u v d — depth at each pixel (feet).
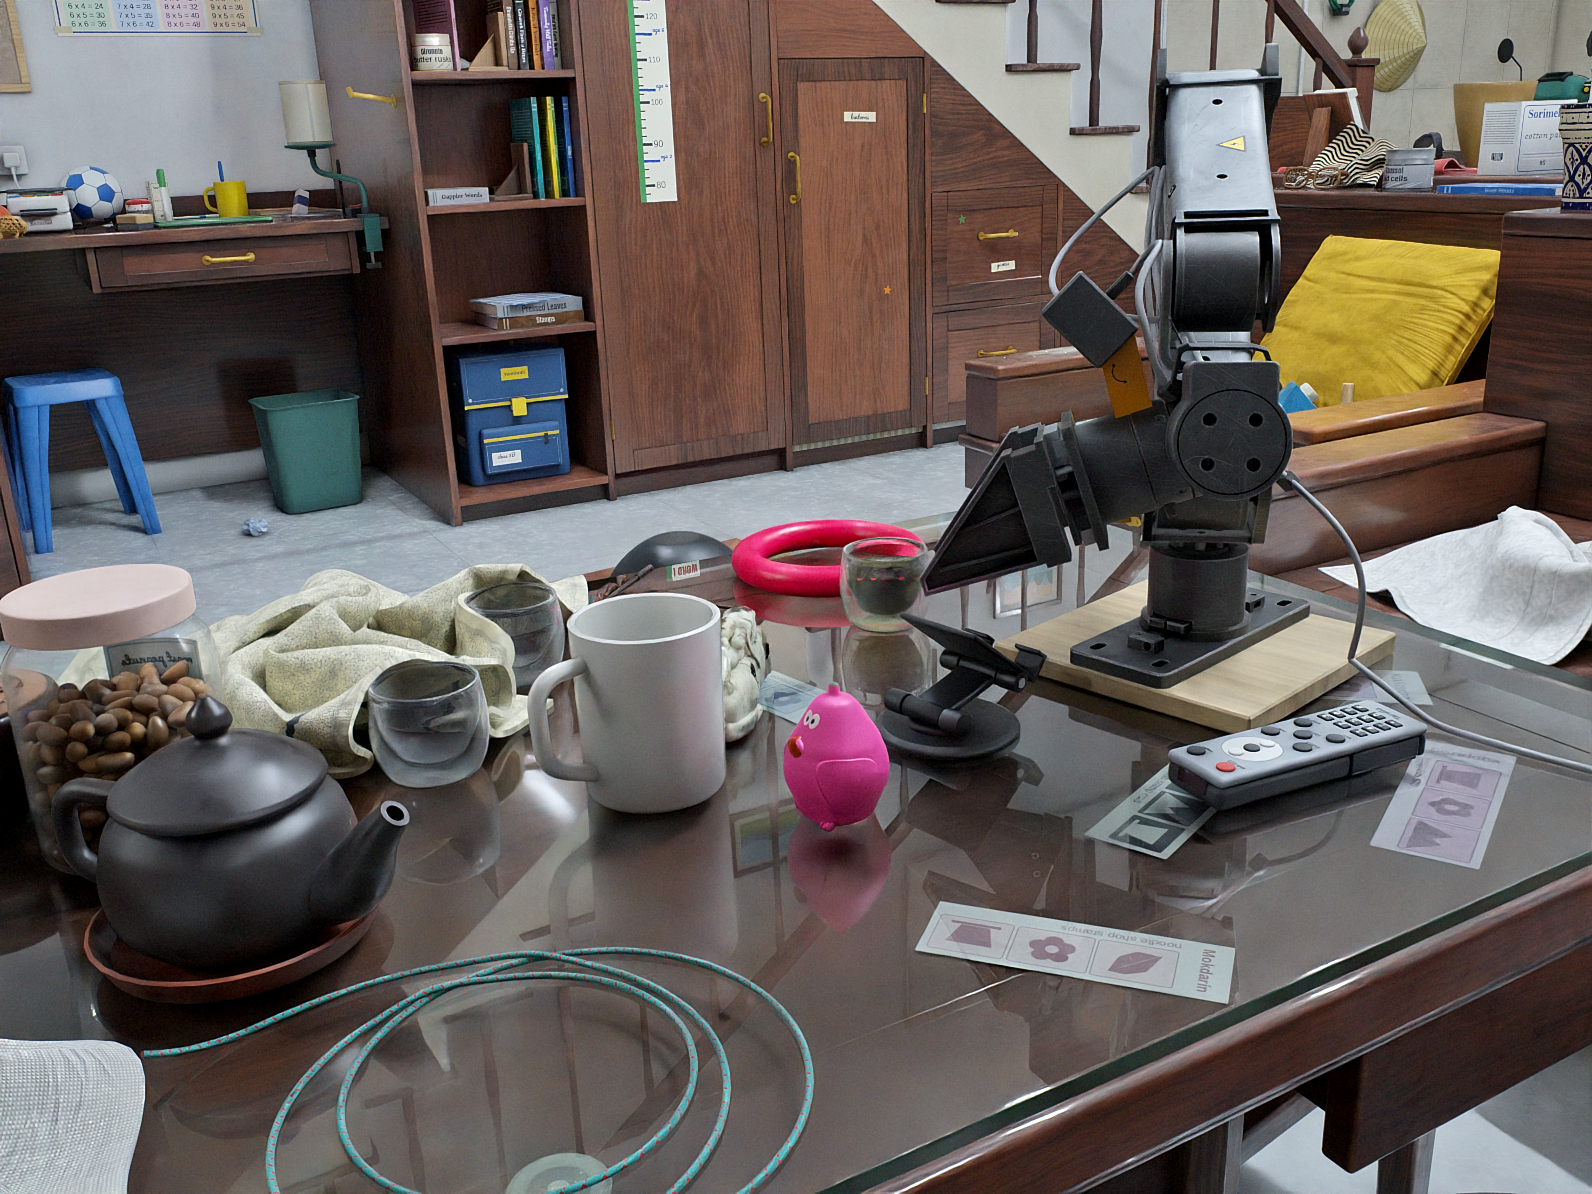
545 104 11.209
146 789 1.997
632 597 2.626
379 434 13.415
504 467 11.845
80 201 11.535
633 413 12.079
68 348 12.358
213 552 11.057
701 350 12.246
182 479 13.160
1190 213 2.644
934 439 13.837
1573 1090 4.455
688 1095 1.752
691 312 12.107
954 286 13.373
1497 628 4.724
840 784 2.367
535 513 11.858
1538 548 4.661
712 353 12.305
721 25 11.583
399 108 10.673
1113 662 2.910
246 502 12.602
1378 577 5.339
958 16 12.648
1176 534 2.991
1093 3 13.510
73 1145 1.692
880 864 2.387
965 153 13.054
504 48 11.012
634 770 2.463
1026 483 2.523
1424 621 4.898
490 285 12.158
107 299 12.411
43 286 12.143
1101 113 17.342
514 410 11.730
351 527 11.636
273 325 13.149
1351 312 7.480
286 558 10.819
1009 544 2.627
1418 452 5.735
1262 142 2.830
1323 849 2.382
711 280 12.123
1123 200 14.120
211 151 12.579
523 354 11.701
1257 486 2.339
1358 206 8.044
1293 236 8.500
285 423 11.818
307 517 12.007
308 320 13.292
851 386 13.103
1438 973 2.108
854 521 4.029
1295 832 2.442
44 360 12.290
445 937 2.217
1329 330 7.522
